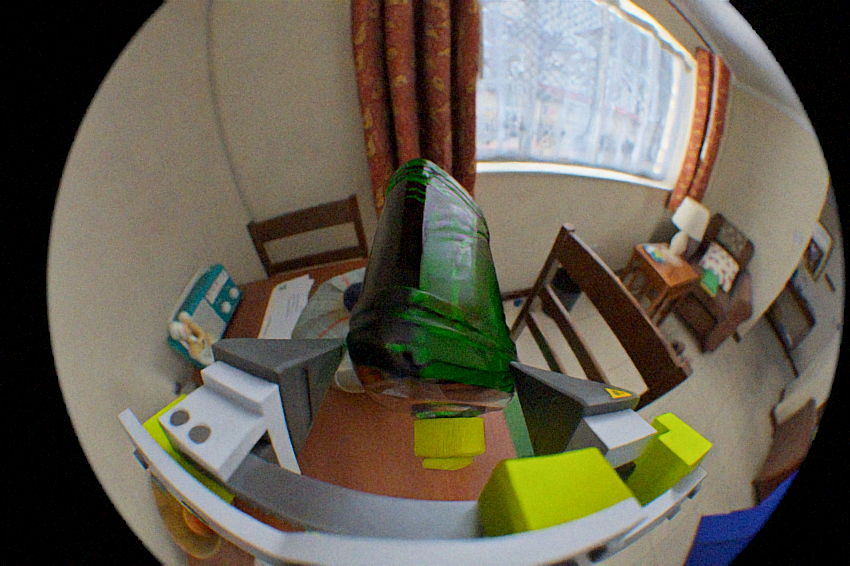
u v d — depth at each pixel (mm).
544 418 67
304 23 304
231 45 228
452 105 636
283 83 445
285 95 480
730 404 616
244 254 696
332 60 449
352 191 817
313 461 263
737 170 695
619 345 1187
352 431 310
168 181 268
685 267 949
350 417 328
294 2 217
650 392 260
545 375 82
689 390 844
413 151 597
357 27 300
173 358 283
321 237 920
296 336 317
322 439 293
